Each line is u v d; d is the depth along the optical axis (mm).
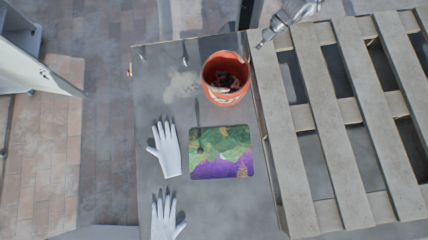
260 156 948
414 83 870
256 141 966
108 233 1400
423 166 905
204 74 938
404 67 889
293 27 949
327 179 917
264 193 907
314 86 874
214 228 875
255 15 1520
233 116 998
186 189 917
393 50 911
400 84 879
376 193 782
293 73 1050
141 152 962
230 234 868
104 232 1424
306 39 932
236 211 891
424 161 910
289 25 775
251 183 919
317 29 968
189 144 965
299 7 717
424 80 872
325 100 858
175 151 948
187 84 1044
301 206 756
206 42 1105
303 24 953
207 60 868
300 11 726
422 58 1059
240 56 855
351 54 909
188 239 866
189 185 921
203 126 988
